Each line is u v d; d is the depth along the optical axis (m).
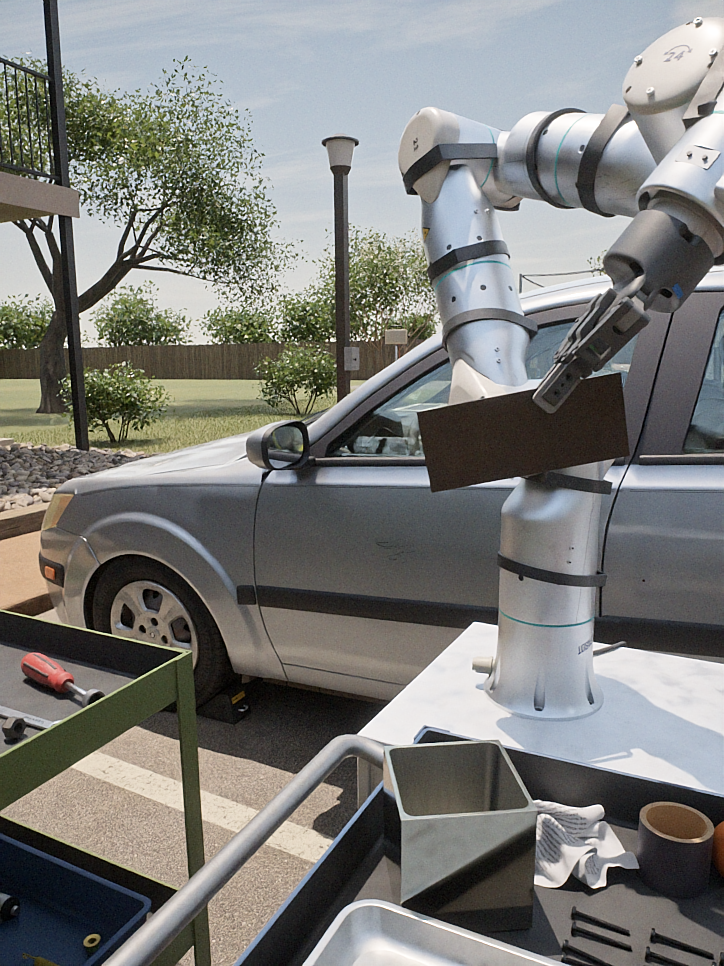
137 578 2.464
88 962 0.820
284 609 2.186
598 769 0.658
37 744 0.687
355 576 2.043
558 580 0.886
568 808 0.626
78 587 2.585
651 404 1.702
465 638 1.174
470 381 0.860
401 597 1.987
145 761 2.230
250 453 1.927
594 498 0.885
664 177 0.557
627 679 1.018
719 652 1.632
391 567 1.984
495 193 0.995
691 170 0.543
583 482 0.874
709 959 0.504
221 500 2.234
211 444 2.836
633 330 0.538
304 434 2.031
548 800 0.686
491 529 1.838
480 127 0.951
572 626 0.903
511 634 0.932
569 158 0.813
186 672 0.877
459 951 0.490
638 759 0.816
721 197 0.530
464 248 0.893
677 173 0.549
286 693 2.676
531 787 0.692
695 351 1.677
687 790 0.625
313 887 0.531
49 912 0.982
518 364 0.869
